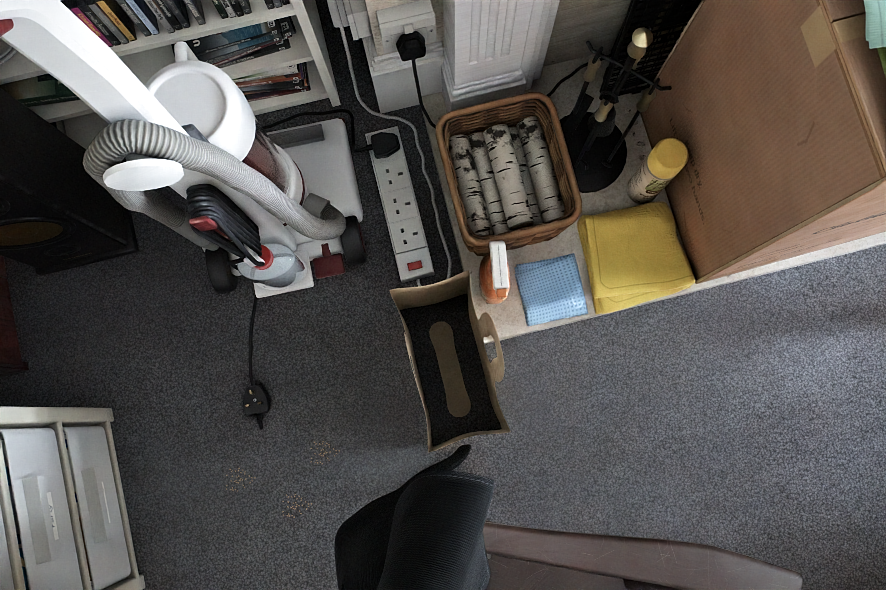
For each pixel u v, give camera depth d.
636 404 1.552
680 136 1.414
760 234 1.202
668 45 1.460
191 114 1.019
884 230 1.522
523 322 1.535
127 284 1.591
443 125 1.413
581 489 1.530
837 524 1.518
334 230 1.280
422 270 1.556
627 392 1.555
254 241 1.169
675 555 0.892
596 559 0.893
